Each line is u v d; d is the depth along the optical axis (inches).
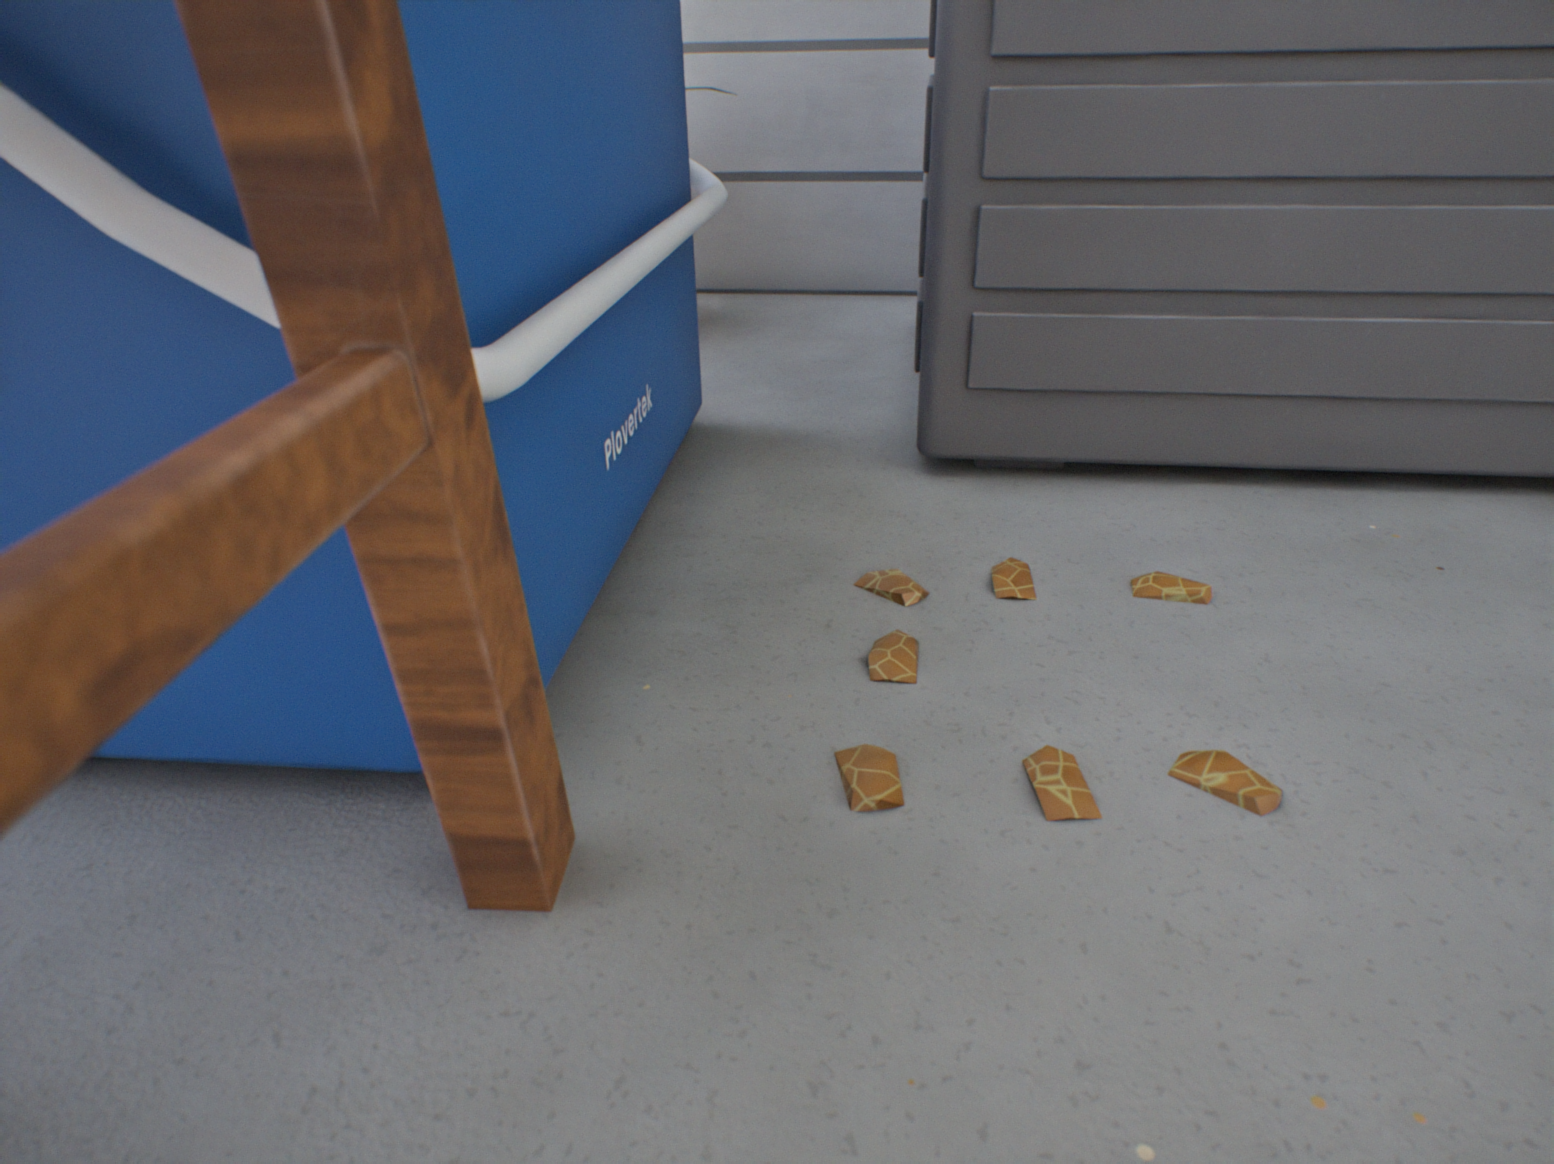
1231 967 12.20
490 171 13.68
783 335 40.23
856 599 20.60
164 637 5.67
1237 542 22.70
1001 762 15.80
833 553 22.53
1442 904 13.04
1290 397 24.30
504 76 14.06
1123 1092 10.76
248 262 10.72
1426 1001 11.72
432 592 10.22
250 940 12.82
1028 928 12.79
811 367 36.03
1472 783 15.17
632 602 20.64
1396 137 21.39
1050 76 21.86
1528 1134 10.27
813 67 42.65
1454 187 21.82
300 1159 10.24
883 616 19.96
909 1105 10.66
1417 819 14.48
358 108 7.72
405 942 12.75
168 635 5.70
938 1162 10.11
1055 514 24.24
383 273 8.32
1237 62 21.28
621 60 20.07
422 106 11.64
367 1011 11.83
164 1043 11.49
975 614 19.98
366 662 13.97
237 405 12.35
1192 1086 10.81
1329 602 20.18
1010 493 25.44
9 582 4.82
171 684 14.49
